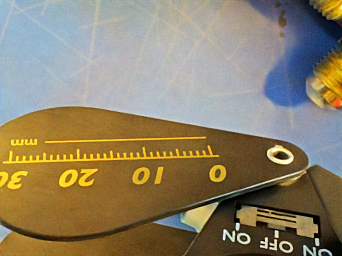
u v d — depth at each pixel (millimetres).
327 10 159
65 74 187
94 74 186
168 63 182
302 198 82
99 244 104
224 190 81
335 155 183
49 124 93
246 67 179
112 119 94
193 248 75
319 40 174
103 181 82
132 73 184
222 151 88
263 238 76
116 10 179
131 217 76
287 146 89
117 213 77
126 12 179
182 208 78
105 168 84
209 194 80
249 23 175
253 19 174
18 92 191
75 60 185
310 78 168
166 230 107
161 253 102
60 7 181
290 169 84
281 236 76
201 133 91
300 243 76
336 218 62
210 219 79
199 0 175
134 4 178
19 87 191
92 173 83
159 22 178
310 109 180
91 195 79
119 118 94
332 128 181
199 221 176
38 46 186
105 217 76
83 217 76
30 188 80
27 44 186
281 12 173
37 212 77
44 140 89
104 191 80
